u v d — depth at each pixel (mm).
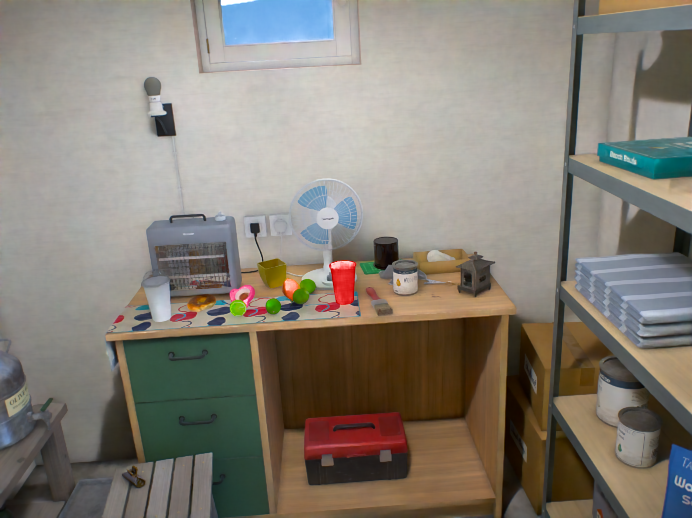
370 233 2496
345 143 2373
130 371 2046
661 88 1999
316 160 2389
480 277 2113
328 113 2334
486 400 2332
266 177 2402
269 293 2241
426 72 2302
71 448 2757
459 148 2400
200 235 2154
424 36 2260
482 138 2391
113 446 2764
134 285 2521
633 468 1720
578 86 1753
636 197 1410
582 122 2389
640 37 2110
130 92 2276
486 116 2365
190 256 2175
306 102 2317
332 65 2364
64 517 2023
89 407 2694
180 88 2280
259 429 2142
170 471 1984
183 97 2291
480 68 2306
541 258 2565
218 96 2295
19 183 2366
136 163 2361
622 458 1739
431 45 2271
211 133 2338
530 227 2519
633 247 2252
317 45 2319
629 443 1708
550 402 2073
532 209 2494
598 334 1662
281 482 2426
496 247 2540
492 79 2321
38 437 1906
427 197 2458
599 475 1715
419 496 2311
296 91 2302
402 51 2273
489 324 2213
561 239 1881
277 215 2421
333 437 2389
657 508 1572
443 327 2636
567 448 2238
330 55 2333
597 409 1953
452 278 2289
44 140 2318
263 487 2221
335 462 2363
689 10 1165
